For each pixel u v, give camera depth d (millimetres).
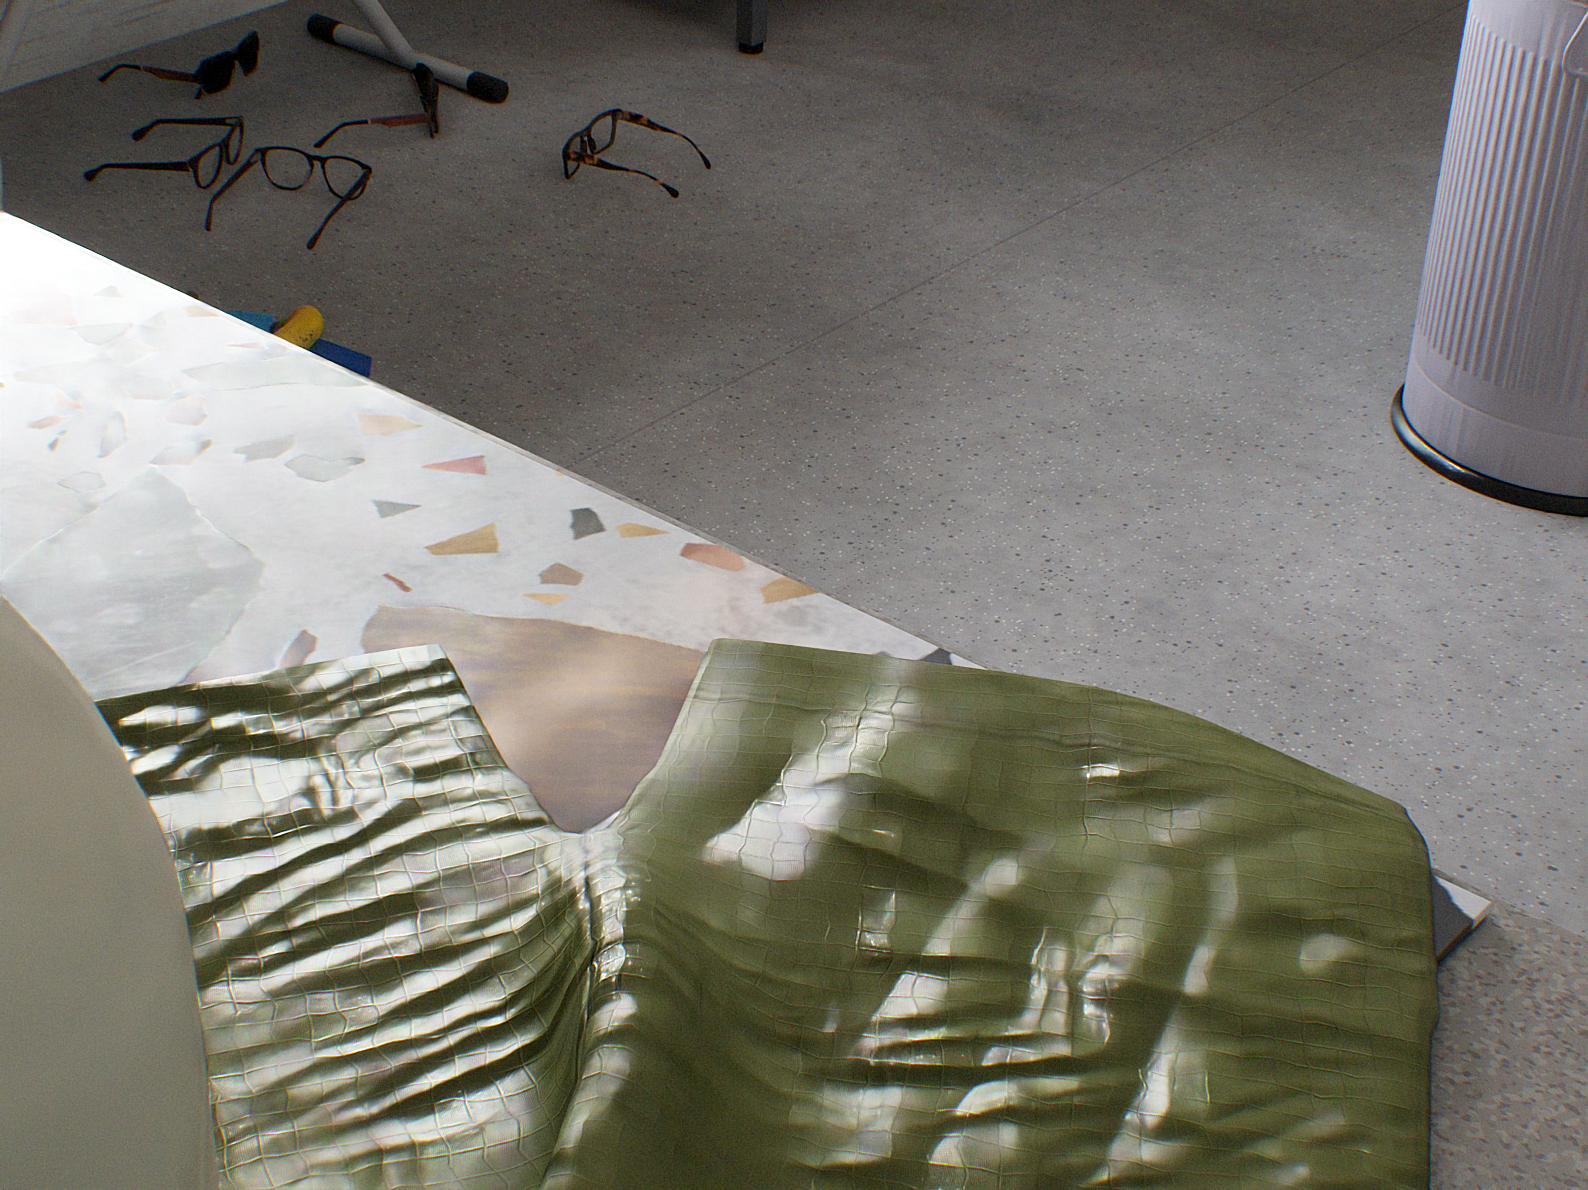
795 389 2655
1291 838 543
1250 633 2300
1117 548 2414
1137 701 587
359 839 533
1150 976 505
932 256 2932
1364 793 579
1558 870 2030
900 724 573
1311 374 2720
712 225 2983
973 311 2819
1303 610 2334
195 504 647
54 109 3206
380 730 565
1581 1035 504
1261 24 3596
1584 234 2362
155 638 596
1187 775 560
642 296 2823
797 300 2827
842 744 566
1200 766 564
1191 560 2400
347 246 2905
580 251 2913
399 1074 476
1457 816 2084
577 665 593
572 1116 424
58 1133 206
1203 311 2837
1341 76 3440
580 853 522
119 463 662
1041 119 3282
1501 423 2487
